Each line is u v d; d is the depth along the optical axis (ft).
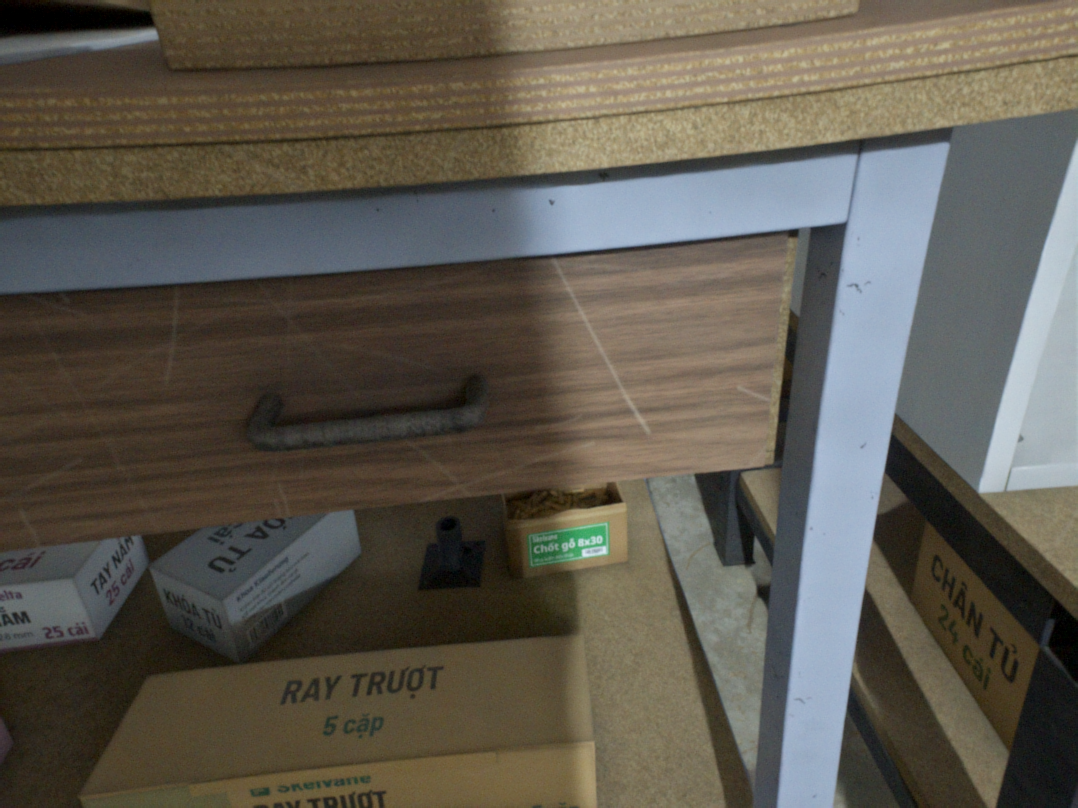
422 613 2.933
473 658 2.290
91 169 0.914
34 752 2.571
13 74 1.004
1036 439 1.823
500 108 0.908
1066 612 1.626
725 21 1.042
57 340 1.178
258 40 1.007
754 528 3.548
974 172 1.686
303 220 1.046
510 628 2.832
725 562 4.008
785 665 1.547
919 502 2.053
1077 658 1.638
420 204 1.048
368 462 1.318
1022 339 1.586
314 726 2.133
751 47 0.905
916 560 3.132
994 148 1.622
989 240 1.651
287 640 2.872
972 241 1.704
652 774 2.302
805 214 1.102
